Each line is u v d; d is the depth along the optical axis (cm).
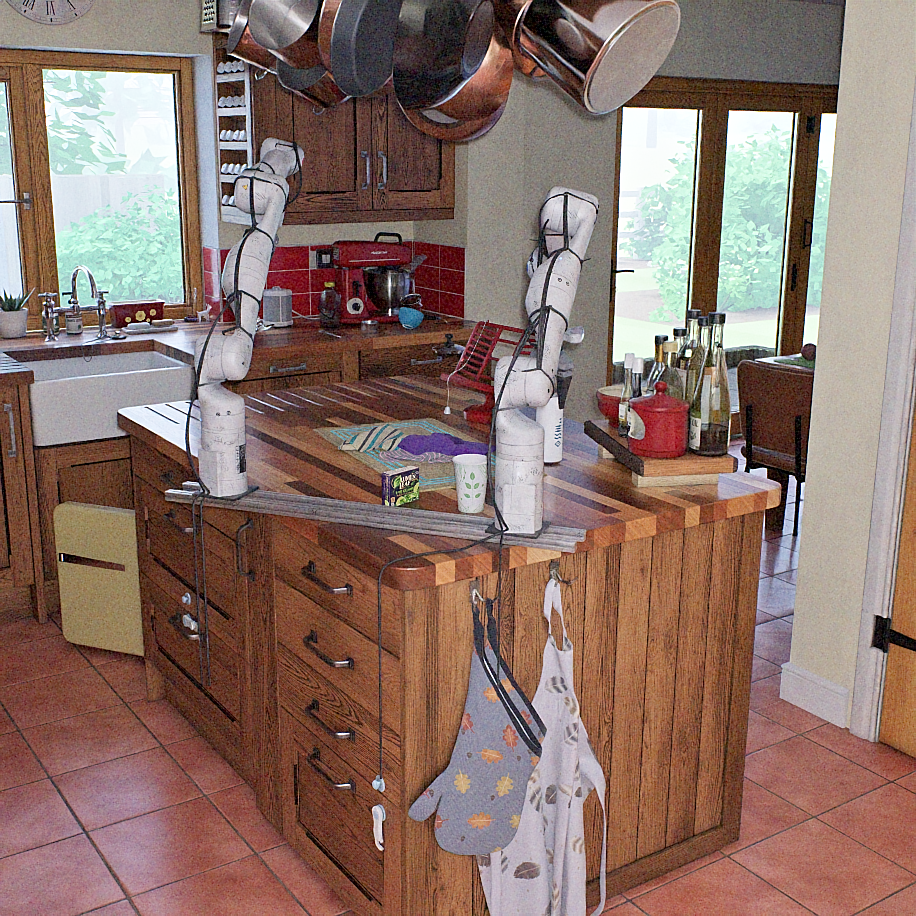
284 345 447.5
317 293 522.7
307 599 254.5
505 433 221.1
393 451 287.5
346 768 249.8
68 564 389.2
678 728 270.2
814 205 691.0
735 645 274.6
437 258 528.9
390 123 487.4
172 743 336.3
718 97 630.5
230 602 294.7
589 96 239.6
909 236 306.5
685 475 266.5
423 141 497.8
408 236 543.2
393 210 496.8
